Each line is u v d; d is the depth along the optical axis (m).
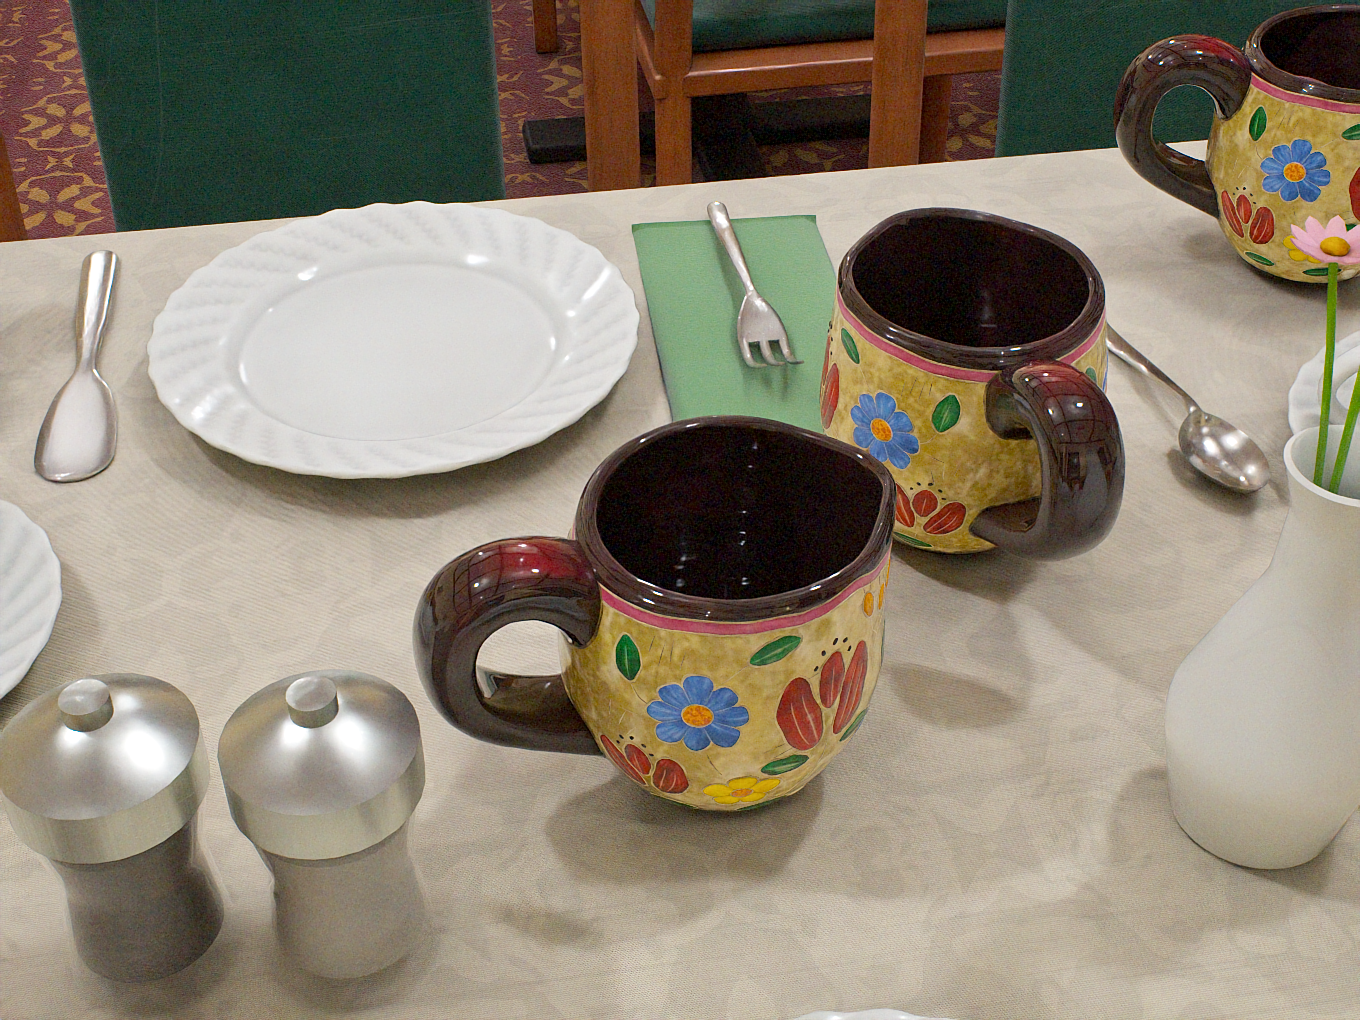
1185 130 1.196
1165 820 0.534
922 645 0.591
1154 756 0.554
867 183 0.828
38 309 0.746
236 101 1.066
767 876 0.517
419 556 0.626
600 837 0.528
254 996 0.486
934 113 2.108
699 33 1.624
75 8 1.024
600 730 0.501
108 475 0.660
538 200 0.816
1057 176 0.833
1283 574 0.471
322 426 0.670
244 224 0.799
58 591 0.581
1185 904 0.510
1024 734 0.561
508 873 0.518
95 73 1.044
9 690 0.550
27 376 0.709
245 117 1.073
